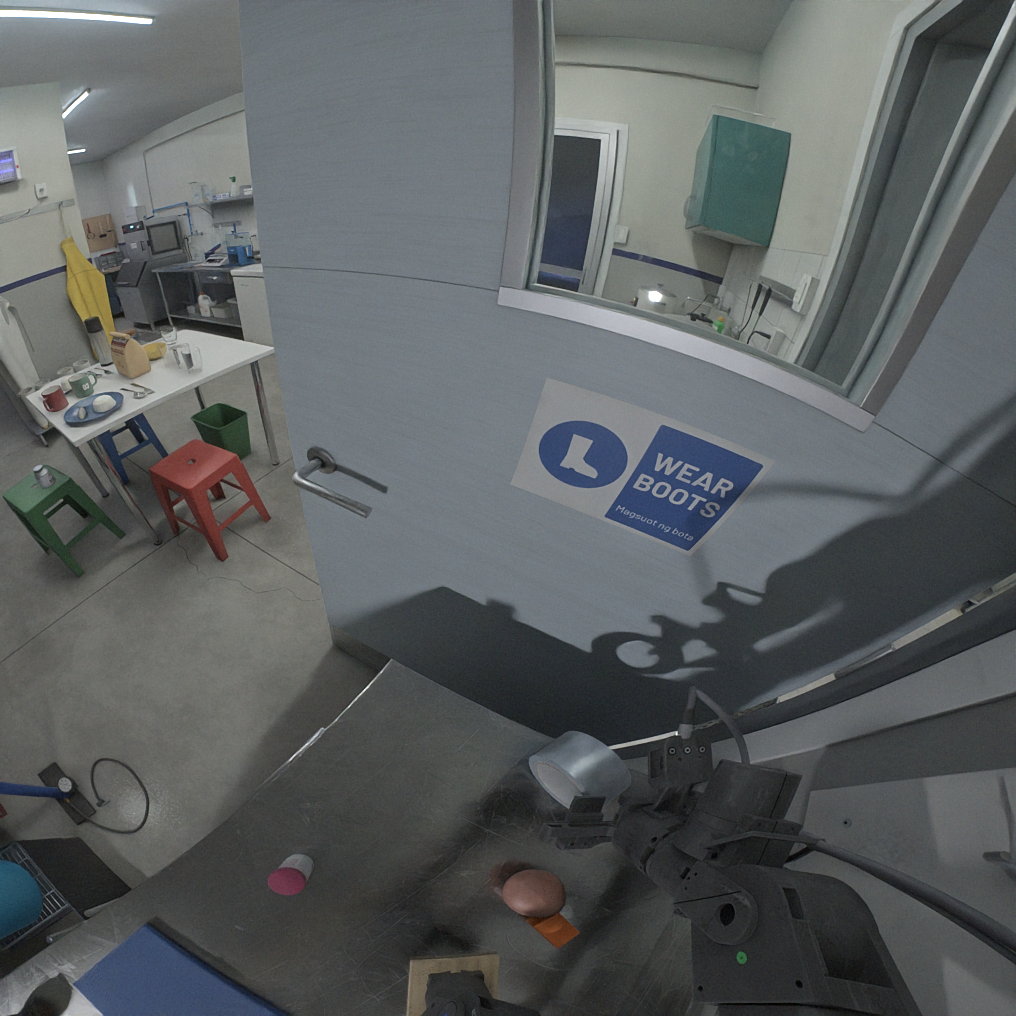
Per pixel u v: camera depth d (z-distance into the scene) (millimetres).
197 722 1020
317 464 550
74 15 502
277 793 318
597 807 191
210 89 1969
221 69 1582
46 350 2270
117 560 1563
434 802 305
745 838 68
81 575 1485
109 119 2134
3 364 1975
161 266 3845
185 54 1225
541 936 137
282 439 2266
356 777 335
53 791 675
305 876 197
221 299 4243
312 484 510
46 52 723
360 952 145
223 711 1058
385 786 325
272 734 1001
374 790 321
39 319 2117
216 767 898
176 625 1319
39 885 328
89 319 1407
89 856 542
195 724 1014
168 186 3432
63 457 2212
